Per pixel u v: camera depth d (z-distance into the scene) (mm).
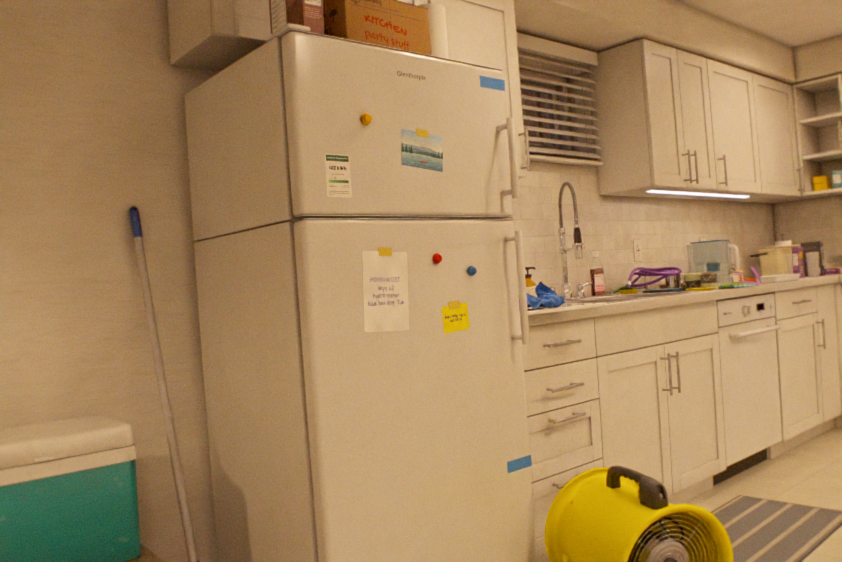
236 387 2094
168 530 2217
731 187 3949
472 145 2151
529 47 3290
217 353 2178
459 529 2052
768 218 4949
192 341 2297
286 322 1853
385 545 1883
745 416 3389
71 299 2067
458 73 2127
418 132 2016
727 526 2804
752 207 4798
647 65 3459
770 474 3448
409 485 1943
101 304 2121
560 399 2513
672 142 3586
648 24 3398
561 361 2525
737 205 4660
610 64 3595
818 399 3950
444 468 2025
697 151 3742
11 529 1578
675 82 3619
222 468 2201
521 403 2239
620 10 3252
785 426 3662
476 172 2156
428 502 1983
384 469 1892
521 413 2237
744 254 4692
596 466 2629
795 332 3802
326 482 1777
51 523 1633
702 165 3769
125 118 2188
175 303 2267
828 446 3859
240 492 2117
